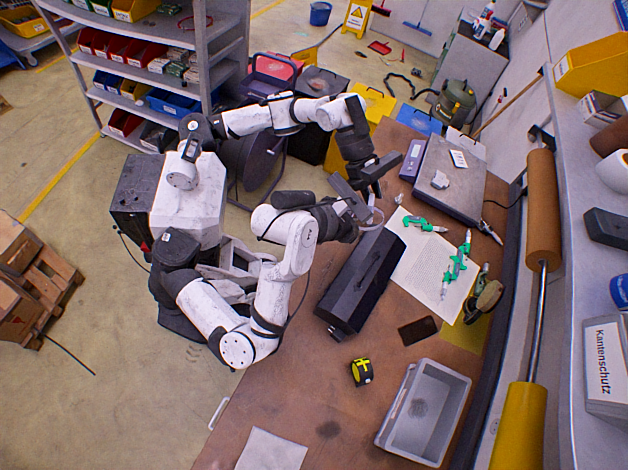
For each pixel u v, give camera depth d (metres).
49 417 1.439
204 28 1.187
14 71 2.754
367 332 1.039
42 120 2.459
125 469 1.388
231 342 0.622
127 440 1.464
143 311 1.834
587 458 0.326
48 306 1.621
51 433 1.406
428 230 1.235
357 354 1.002
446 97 2.546
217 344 0.652
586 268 0.473
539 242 0.800
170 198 0.804
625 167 0.564
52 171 2.206
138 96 1.944
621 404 0.323
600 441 0.338
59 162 2.254
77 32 3.231
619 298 0.437
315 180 2.429
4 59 2.650
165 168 0.844
